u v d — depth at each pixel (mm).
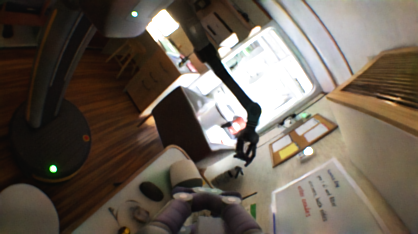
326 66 1188
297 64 1931
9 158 484
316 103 1588
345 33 657
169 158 779
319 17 801
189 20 640
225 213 138
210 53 828
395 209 242
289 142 1300
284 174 993
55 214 390
